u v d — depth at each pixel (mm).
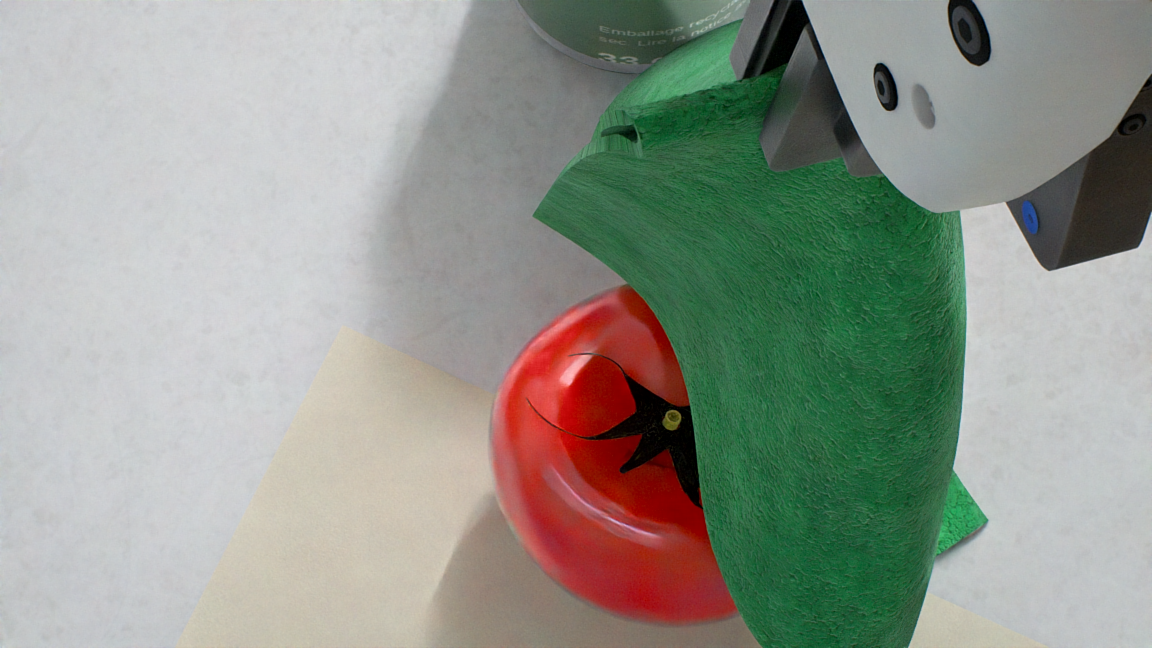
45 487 633
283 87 661
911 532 504
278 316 644
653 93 574
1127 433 636
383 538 628
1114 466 634
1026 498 632
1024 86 289
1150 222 651
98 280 647
